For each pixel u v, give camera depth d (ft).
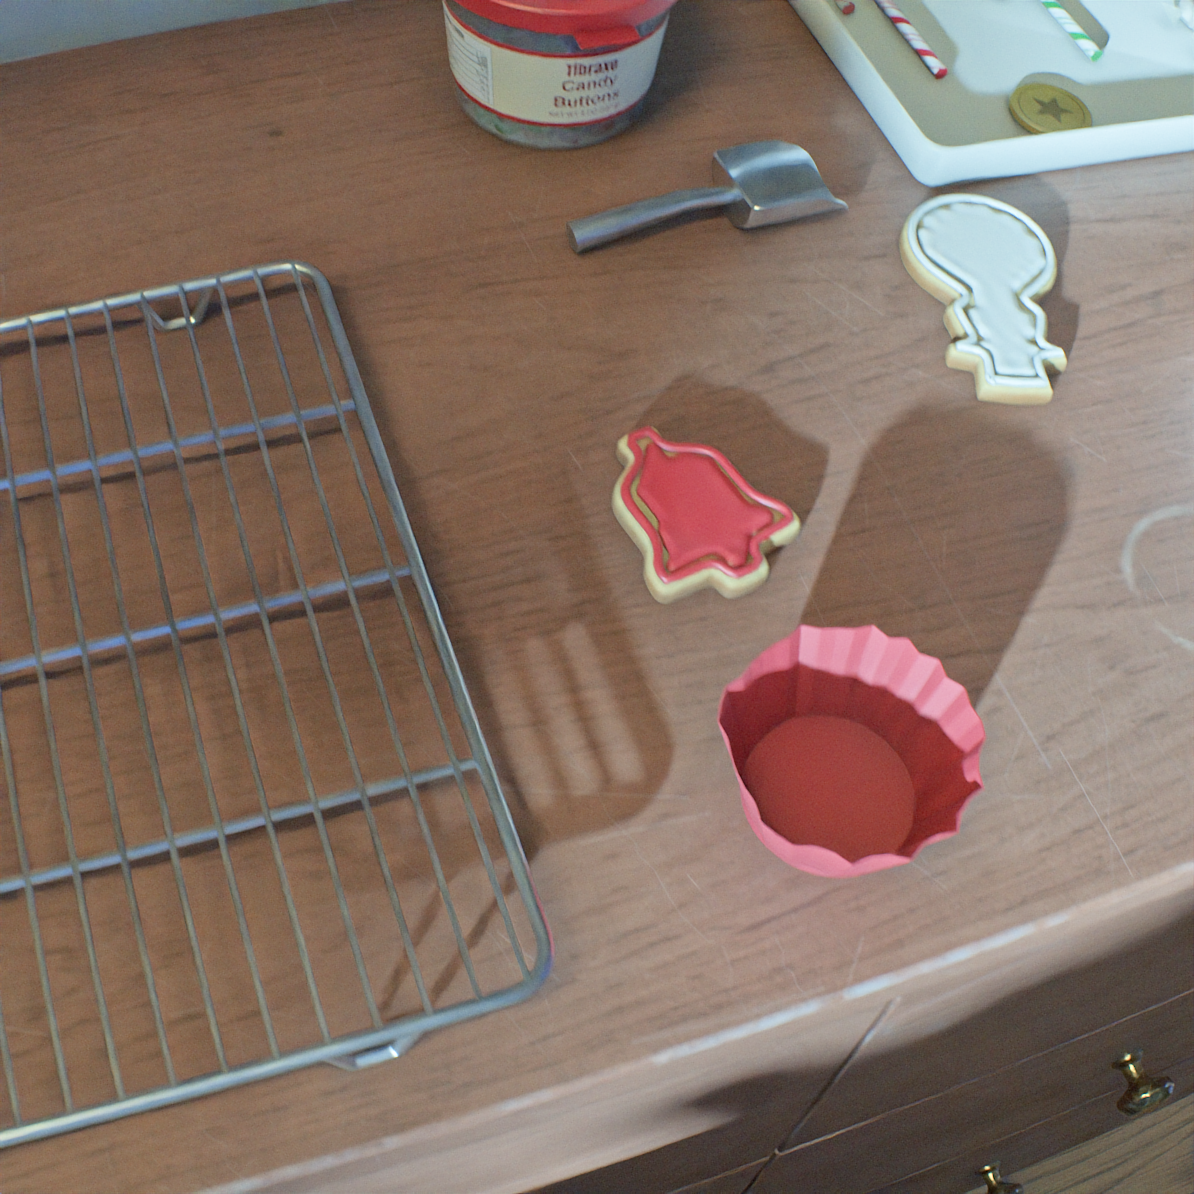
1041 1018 1.911
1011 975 1.613
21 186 1.739
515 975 1.246
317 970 1.234
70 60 1.883
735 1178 2.104
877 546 1.528
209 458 1.526
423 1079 1.189
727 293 1.716
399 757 1.282
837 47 1.952
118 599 1.346
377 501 1.511
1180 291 1.791
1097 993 1.917
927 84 1.966
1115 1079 2.815
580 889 1.294
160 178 1.760
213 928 1.247
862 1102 1.941
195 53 1.903
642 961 1.261
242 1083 1.174
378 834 1.240
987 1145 2.918
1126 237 1.839
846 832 1.341
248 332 1.628
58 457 1.513
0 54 1.940
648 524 1.482
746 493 1.518
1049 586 1.517
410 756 1.354
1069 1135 3.411
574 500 1.531
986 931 1.298
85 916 1.175
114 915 1.245
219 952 1.235
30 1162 1.121
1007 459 1.609
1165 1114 4.028
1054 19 2.092
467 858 1.302
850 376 1.658
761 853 1.326
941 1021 1.680
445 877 1.291
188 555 1.457
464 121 1.856
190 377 1.586
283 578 1.451
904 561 1.520
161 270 1.673
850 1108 1.946
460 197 1.775
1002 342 1.669
